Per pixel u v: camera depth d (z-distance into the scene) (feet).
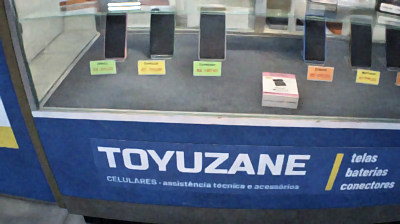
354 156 2.534
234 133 2.493
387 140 2.422
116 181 2.897
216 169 2.711
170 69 3.062
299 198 2.860
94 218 3.493
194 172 2.749
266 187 2.794
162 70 2.963
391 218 2.993
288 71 3.019
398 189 2.737
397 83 2.815
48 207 3.722
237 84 2.820
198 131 2.508
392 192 2.769
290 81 2.636
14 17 2.077
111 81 2.899
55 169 2.901
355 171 2.629
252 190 2.826
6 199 3.774
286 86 2.574
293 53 3.356
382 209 2.909
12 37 2.158
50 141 2.703
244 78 2.907
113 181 2.901
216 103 2.582
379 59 3.305
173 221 3.161
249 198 2.894
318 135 2.445
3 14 2.053
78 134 2.626
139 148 2.647
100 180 2.912
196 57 3.267
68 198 3.122
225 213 3.030
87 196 3.074
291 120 2.389
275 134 2.470
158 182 2.854
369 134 2.402
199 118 2.440
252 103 2.576
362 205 2.886
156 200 3.003
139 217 3.173
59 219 3.580
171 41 3.219
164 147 2.619
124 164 2.765
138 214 3.146
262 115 2.444
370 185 2.718
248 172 2.705
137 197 3.003
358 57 3.037
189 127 2.493
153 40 3.230
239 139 2.522
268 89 2.537
